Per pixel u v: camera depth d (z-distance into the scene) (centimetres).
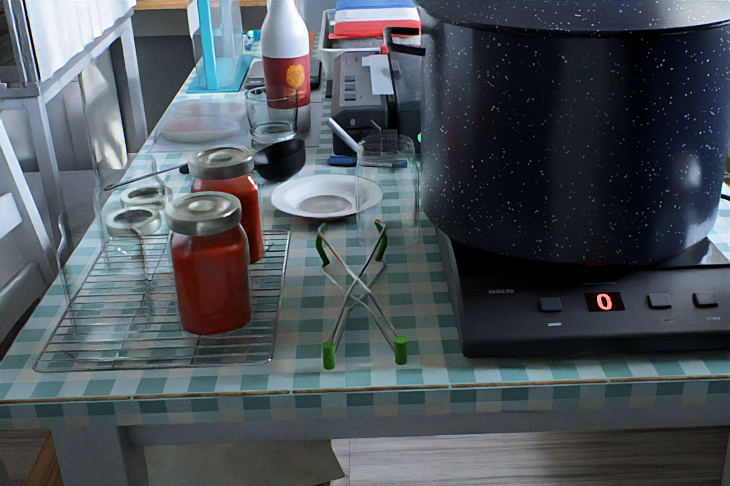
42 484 111.5
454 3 83.0
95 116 299.6
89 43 219.1
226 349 85.8
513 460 180.3
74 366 83.8
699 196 84.4
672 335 80.7
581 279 85.5
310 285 97.4
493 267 87.0
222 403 79.3
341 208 115.8
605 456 180.5
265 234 106.3
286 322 90.2
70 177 277.2
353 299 92.5
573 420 89.8
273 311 89.1
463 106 83.1
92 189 267.1
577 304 83.3
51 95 191.1
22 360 85.1
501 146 81.5
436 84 86.3
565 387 79.2
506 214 84.1
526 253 84.8
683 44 75.1
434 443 186.0
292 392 79.1
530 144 79.9
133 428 89.2
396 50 86.0
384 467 179.5
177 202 83.0
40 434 193.0
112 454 87.5
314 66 182.3
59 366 83.9
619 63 74.8
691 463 177.8
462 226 88.6
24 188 125.1
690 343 81.0
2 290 120.6
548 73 76.4
